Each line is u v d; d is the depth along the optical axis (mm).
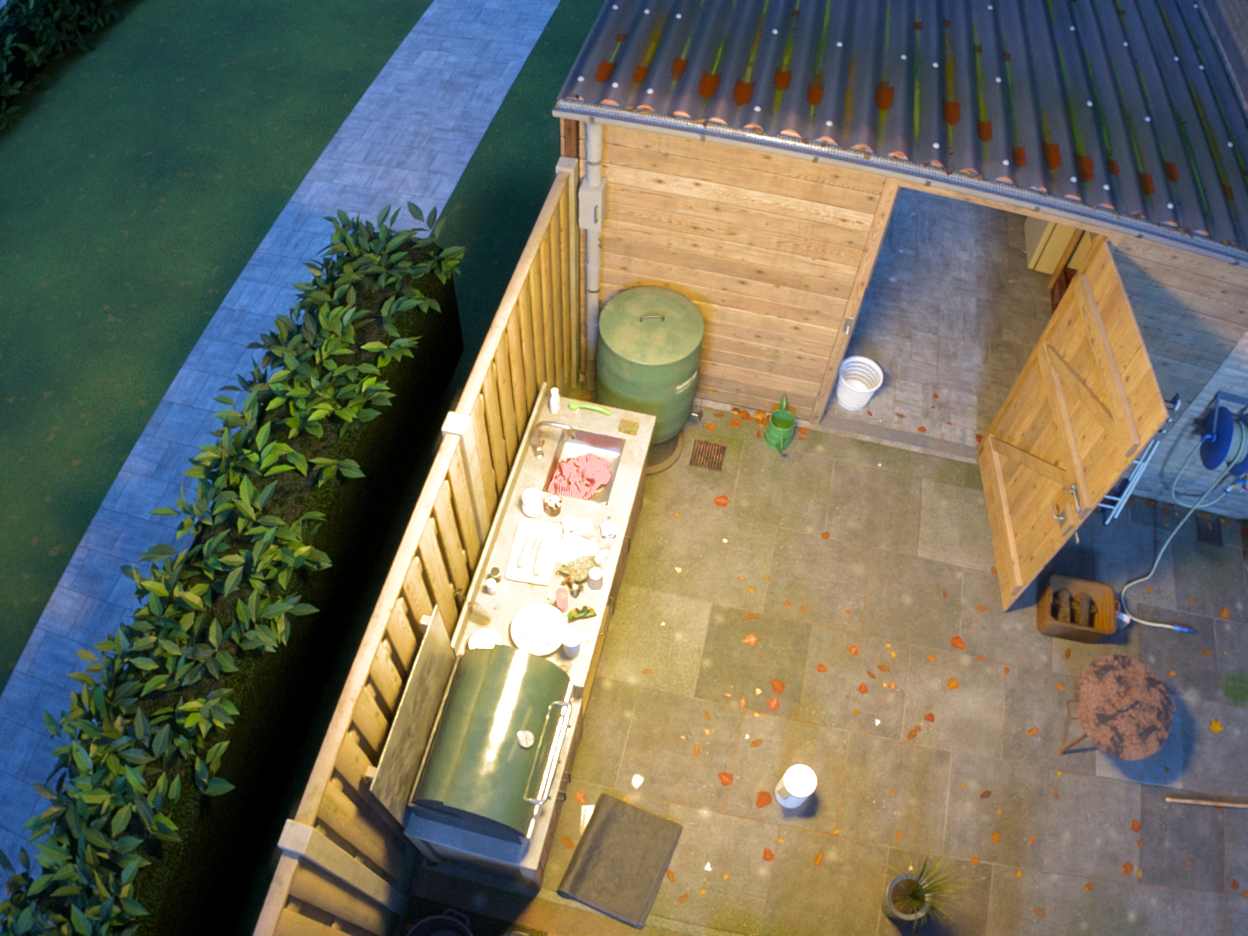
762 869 4544
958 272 7003
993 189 4251
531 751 3731
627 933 4354
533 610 4322
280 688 4219
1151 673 4761
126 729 3590
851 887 4492
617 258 5306
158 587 3857
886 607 5398
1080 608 5233
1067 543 5669
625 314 5078
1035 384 5105
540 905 4420
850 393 6283
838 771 4843
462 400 3877
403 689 3716
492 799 3549
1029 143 4325
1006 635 5305
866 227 4686
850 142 4279
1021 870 4526
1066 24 5036
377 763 3650
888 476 5919
